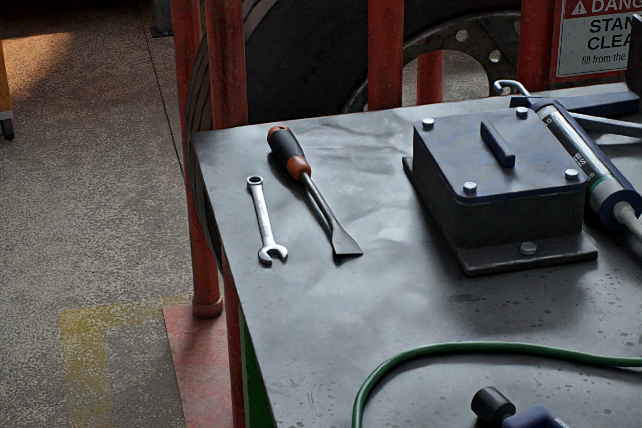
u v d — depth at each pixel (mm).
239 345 2217
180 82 2570
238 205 1525
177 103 3788
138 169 3453
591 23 2026
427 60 2656
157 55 4083
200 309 2845
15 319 2877
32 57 4087
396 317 1327
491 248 1413
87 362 2738
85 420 2577
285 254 1423
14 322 2867
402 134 1671
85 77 3953
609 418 1187
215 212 1512
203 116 2231
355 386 1233
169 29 4218
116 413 2594
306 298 1359
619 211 1434
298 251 1437
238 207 1521
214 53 1941
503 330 1305
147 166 3466
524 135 1496
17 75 3974
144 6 4434
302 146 1648
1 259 3087
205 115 2221
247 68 2163
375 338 1297
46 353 2768
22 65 4037
